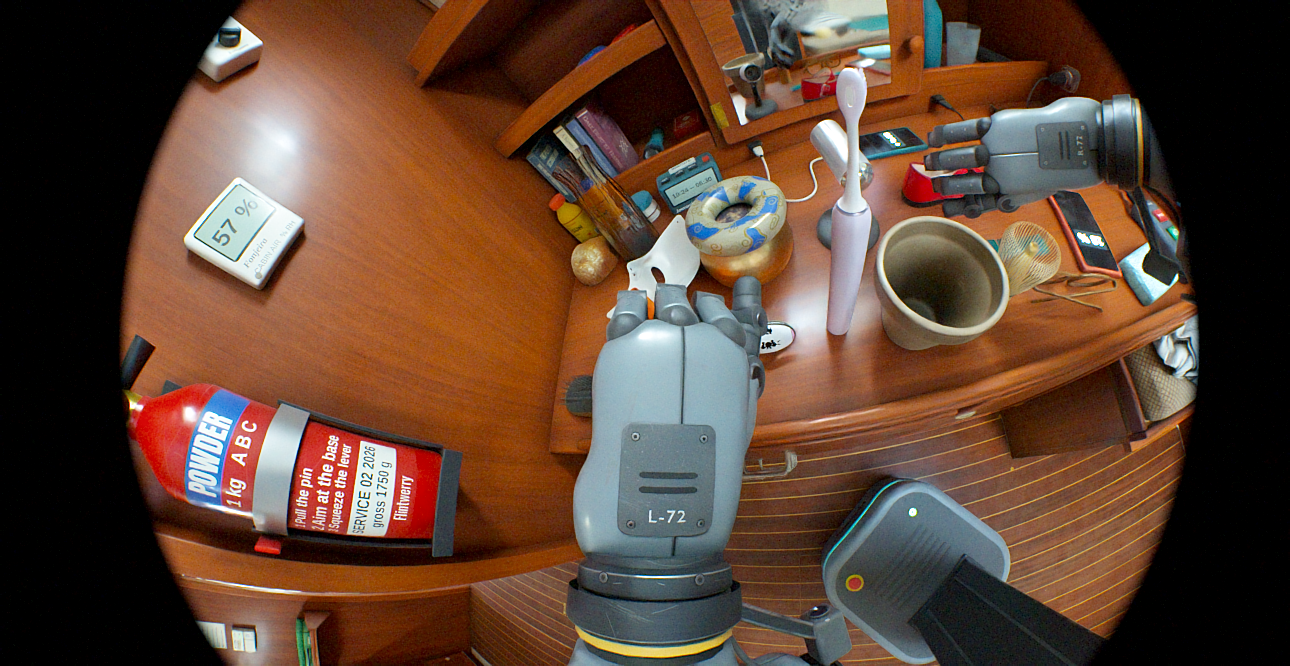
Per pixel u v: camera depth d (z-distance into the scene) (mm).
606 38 389
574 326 487
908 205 259
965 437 583
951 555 356
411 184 259
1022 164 80
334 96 139
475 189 358
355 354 191
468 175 346
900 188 272
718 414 96
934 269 184
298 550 87
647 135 605
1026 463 417
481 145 371
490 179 387
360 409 186
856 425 208
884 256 179
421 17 216
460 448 278
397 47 197
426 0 205
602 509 84
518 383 382
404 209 252
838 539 590
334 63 121
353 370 186
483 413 319
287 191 118
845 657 473
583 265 469
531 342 422
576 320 492
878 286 176
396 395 224
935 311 202
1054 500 303
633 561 70
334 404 162
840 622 77
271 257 107
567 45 393
